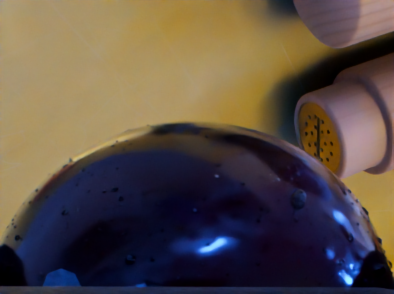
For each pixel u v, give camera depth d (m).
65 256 0.112
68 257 0.111
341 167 0.338
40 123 0.302
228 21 0.320
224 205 0.112
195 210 0.110
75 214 0.114
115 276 0.109
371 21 0.301
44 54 0.290
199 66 0.323
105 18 0.294
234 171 0.116
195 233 0.110
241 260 0.110
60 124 0.306
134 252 0.109
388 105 0.334
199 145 0.119
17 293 0.058
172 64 0.317
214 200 0.112
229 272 0.109
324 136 0.341
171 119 0.329
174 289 0.059
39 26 0.284
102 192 0.115
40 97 0.297
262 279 0.110
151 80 0.316
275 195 0.115
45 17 0.283
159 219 0.110
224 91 0.335
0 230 0.316
